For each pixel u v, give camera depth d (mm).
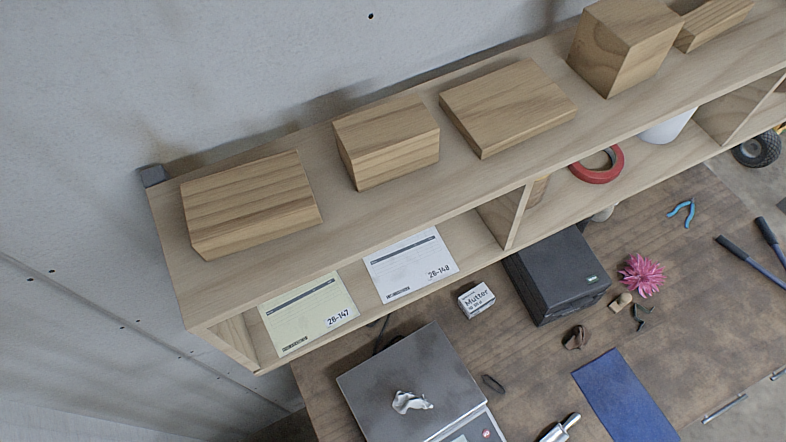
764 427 2071
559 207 888
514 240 857
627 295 1334
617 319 1382
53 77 511
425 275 825
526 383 1300
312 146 660
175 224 604
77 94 537
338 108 743
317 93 698
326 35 626
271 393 1754
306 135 669
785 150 2779
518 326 1376
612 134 662
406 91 706
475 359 1333
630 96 695
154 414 1398
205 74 590
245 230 551
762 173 2705
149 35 522
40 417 1044
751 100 851
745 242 1493
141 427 1433
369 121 588
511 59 735
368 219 603
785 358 1321
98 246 743
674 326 1369
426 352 1249
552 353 1338
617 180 915
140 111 590
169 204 618
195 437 1757
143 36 520
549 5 775
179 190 628
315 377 1317
